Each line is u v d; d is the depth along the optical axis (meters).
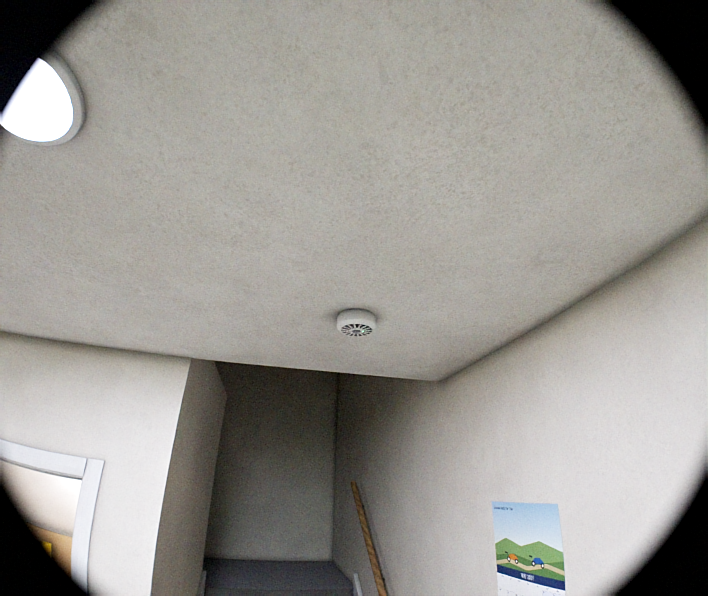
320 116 0.430
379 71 0.376
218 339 1.136
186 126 0.441
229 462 3.198
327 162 0.495
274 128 0.446
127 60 0.355
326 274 0.764
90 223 0.616
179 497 1.317
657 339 0.627
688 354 0.558
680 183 0.484
